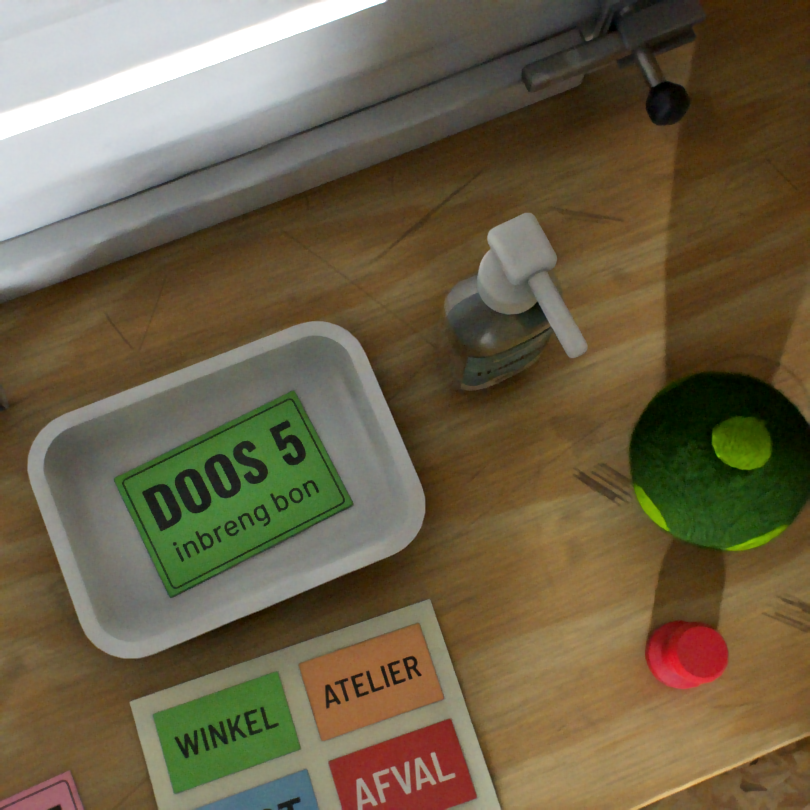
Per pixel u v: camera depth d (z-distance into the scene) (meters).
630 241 0.678
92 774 0.612
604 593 0.635
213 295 0.669
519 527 0.642
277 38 0.703
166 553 0.632
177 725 0.616
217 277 0.671
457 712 0.619
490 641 0.629
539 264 0.499
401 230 0.678
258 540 0.634
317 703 0.619
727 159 0.690
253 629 0.629
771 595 0.636
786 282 0.674
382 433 0.623
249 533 0.635
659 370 0.662
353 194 0.683
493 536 0.641
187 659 0.625
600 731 0.620
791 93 0.699
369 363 0.630
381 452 0.634
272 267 0.673
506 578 0.636
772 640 0.631
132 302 0.667
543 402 0.657
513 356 0.601
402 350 0.663
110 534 0.635
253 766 0.613
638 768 0.616
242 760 0.612
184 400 0.640
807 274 0.675
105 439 0.641
